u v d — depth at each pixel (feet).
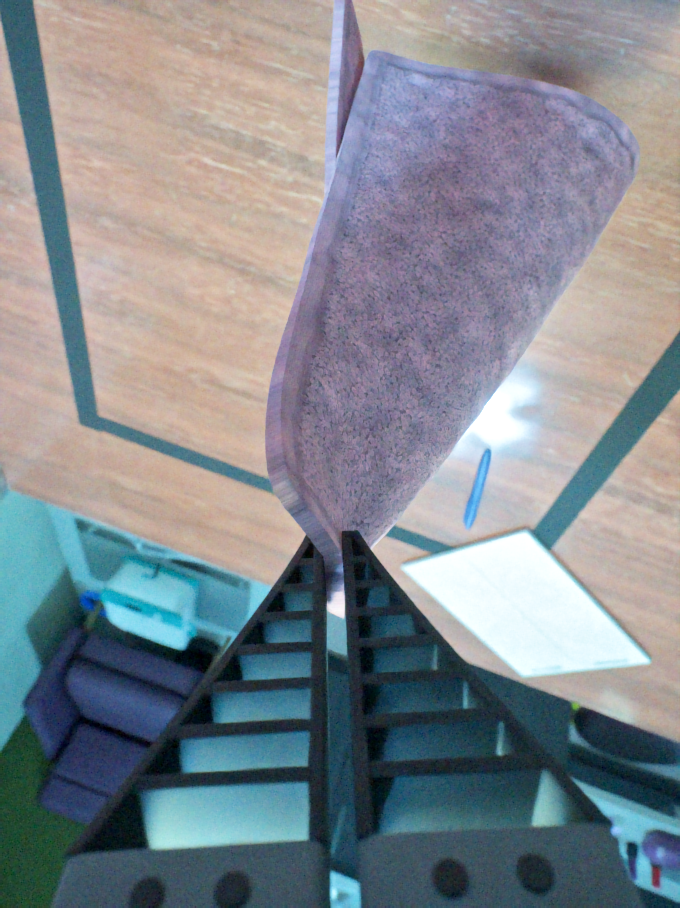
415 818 0.329
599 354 1.839
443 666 0.388
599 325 1.775
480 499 2.433
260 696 0.364
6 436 3.120
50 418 2.898
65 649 8.813
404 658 0.394
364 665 0.396
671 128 1.396
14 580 8.558
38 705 8.360
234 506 2.970
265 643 0.423
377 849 0.279
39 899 8.841
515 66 1.399
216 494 2.943
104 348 2.451
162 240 2.007
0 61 1.745
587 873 0.267
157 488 3.056
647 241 1.578
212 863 0.277
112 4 1.555
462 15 1.362
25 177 1.992
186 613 8.232
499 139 0.819
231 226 1.897
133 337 2.360
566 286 0.868
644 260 1.613
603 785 9.455
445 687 0.366
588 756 9.923
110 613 8.764
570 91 0.872
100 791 9.392
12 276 2.319
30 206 2.067
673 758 6.178
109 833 0.300
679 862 4.796
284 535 3.022
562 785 0.303
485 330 0.714
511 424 2.122
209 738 0.336
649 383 1.859
